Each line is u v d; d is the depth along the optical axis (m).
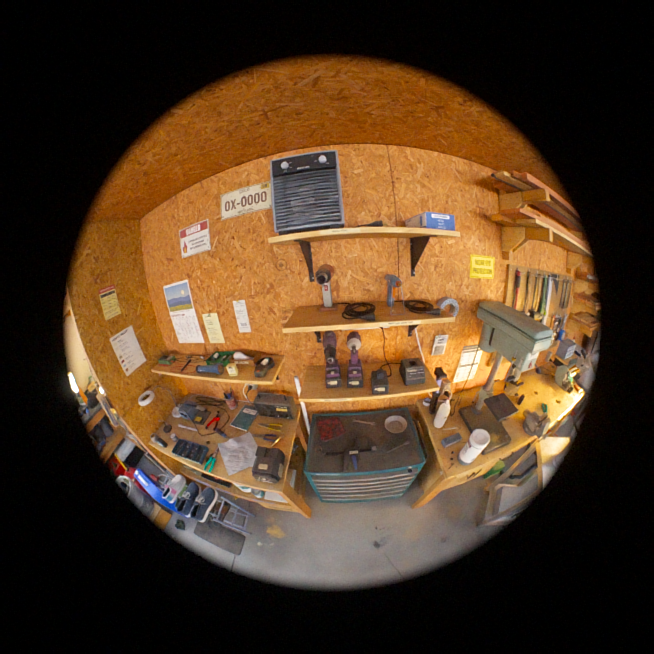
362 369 0.993
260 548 0.630
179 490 0.644
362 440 0.959
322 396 0.823
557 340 0.914
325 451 0.908
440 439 0.814
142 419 0.716
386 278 0.786
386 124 0.443
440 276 0.849
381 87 0.229
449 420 0.920
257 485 0.632
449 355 1.019
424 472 1.103
